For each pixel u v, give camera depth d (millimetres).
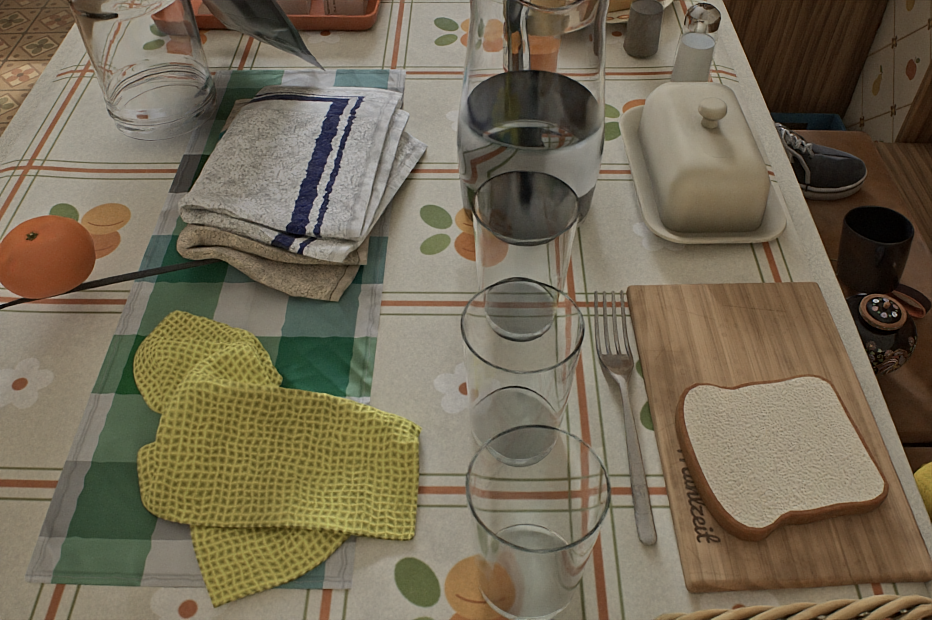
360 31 896
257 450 518
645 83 826
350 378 579
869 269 978
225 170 673
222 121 784
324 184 670
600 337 604
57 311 622
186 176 728
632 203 704
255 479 508
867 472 499
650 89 818
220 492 504
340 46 875
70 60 859
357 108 746
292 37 768
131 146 760
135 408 561
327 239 634
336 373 582
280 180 673
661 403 550
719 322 598
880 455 522
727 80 825
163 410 537
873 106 1557
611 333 607
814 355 577
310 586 477
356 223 636
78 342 602
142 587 477
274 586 476
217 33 895
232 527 496
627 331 608
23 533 499
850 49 1565
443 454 538
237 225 626
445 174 730
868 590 469
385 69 843
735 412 529
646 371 570
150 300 629
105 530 500
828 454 508
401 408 563
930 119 1261
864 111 1594
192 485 499
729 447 512
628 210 698
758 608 407
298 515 495
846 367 570
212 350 571
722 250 662
